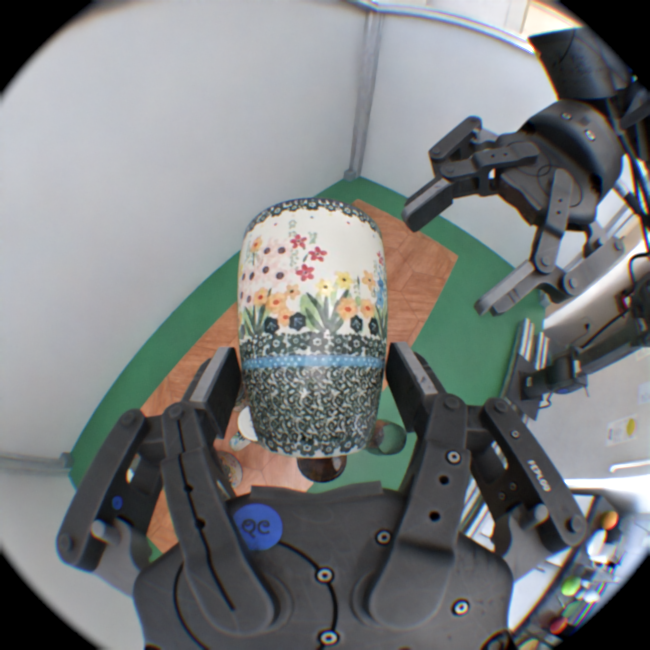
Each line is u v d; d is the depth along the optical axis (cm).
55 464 24.2
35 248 14.1
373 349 9.6
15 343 14.1
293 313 8.8
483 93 30.4
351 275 9.5
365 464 40.1
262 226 10.3
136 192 27.3
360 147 68.8
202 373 8.5
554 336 116.5
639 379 25.7
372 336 9.6
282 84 32.7
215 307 54.1
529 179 7.8
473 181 11.3
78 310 27.3
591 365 22.5
